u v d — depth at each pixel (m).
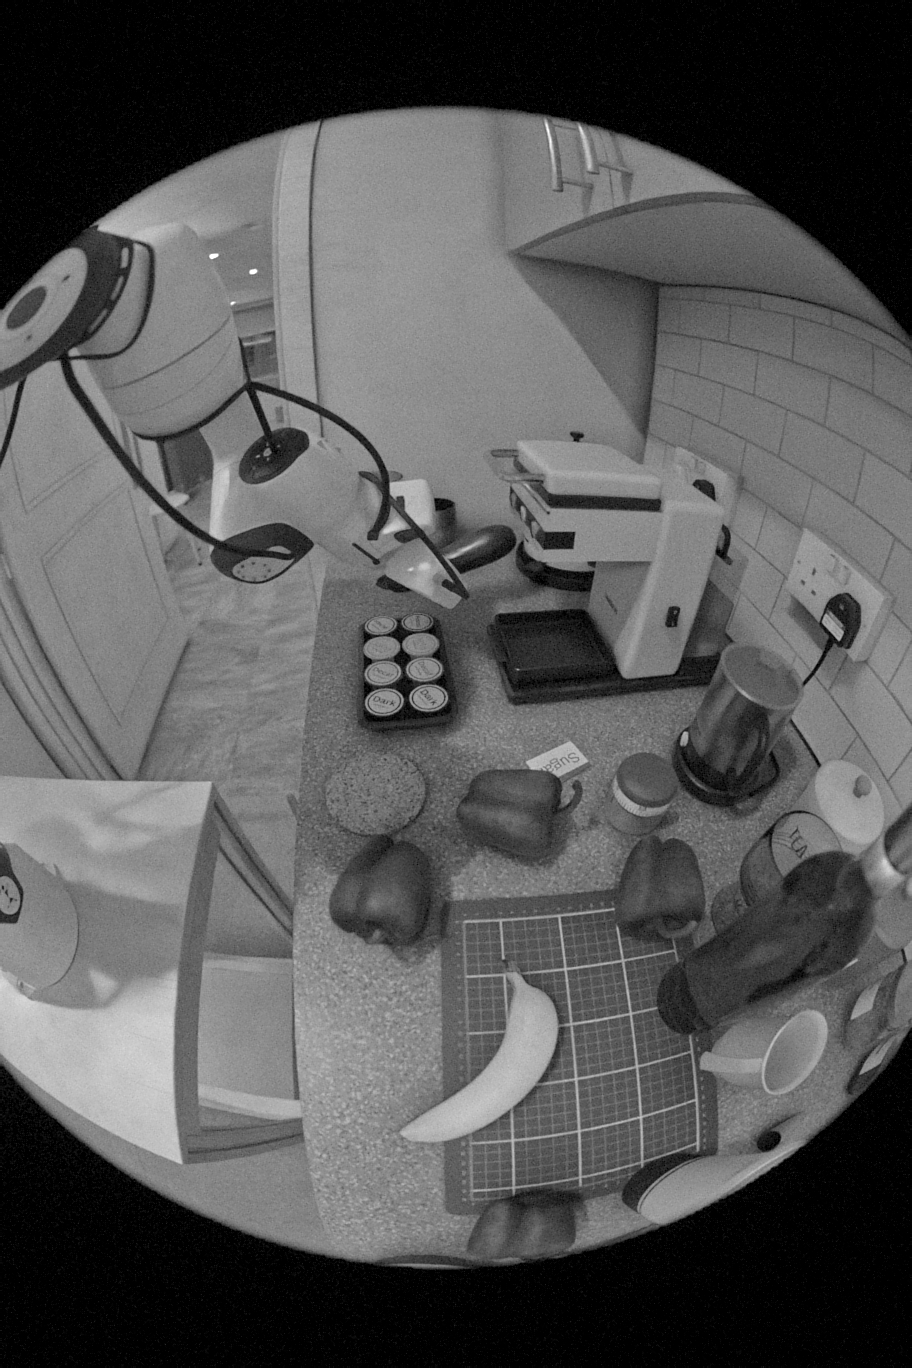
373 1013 0.309
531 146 0.266
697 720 0.444
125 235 0.854
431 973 0.336
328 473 0.392
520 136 0.264
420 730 0.533
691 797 0.454
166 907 0.383
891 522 0.307
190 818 0.464
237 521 0.408
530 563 0.731
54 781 0.484
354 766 0.488
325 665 0.616
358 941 0.356
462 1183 0.190
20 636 0.951
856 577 0.356
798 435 0.418
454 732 0.530
